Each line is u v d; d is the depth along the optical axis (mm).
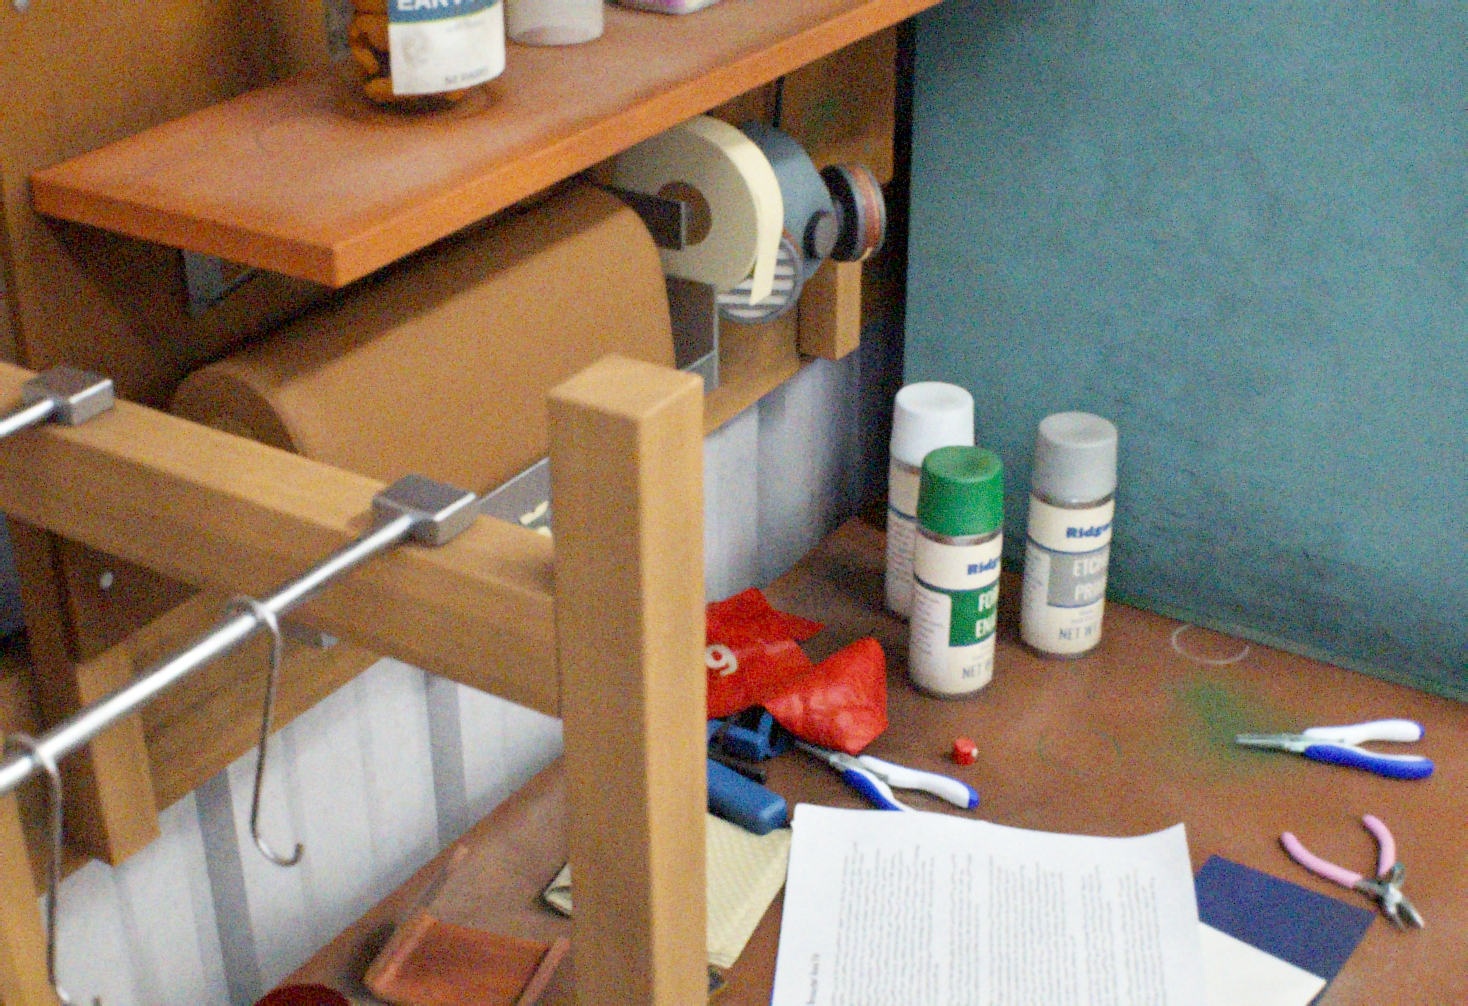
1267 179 1555
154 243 1038
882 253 1842
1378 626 1658
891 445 1710
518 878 1466
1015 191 1677
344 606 796
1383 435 1589
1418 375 1552
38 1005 1119
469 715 1551
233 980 1414
